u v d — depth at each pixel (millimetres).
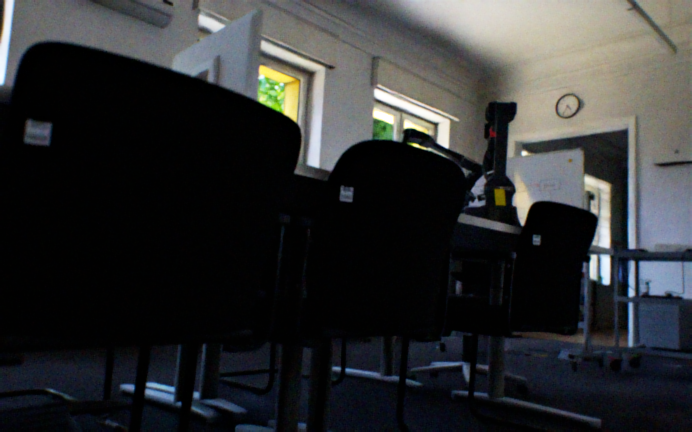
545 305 1826
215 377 2216
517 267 1774
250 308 1043
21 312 763
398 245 1273
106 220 815
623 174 12210
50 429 1420
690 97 6328
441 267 1480
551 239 1802
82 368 3036
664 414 2698
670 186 6350
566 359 4843
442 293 1523
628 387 3481
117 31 4539
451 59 7613
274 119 982
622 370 4326
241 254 1004
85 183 792
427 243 1356
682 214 6231
